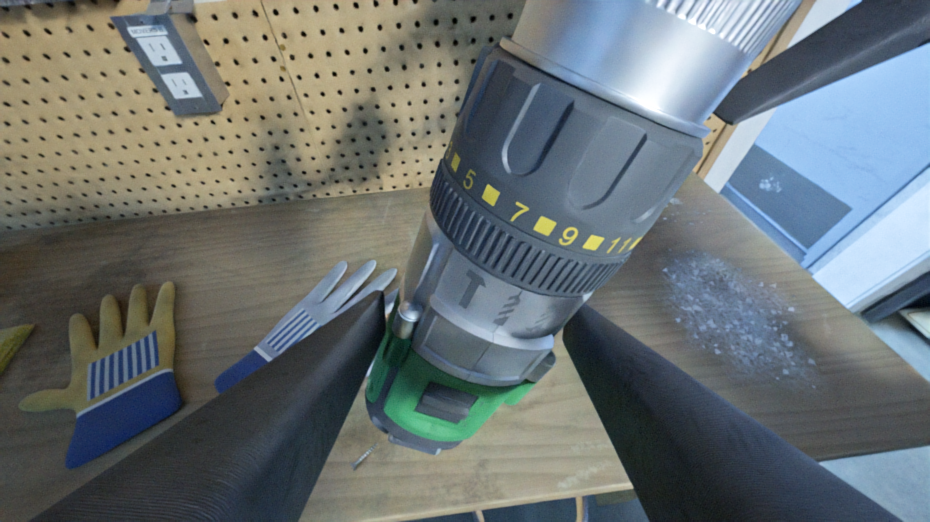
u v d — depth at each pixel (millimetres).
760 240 479
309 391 62
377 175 596
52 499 304
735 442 50
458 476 300
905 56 1158
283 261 500
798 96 143
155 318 423
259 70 454
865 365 350
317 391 65
